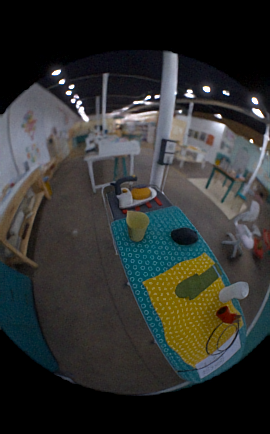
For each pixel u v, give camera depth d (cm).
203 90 130.0
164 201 60.2
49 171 248.5
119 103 613.7
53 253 118.5
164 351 14.8
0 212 45.6
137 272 33.5
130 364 37.7
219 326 17.2
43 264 104.8
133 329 72.4
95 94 299.7
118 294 98.0
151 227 46.0
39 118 122.0
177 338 17.8
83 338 55.8
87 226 153.6
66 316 69.7
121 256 37.2
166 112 46.9
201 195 230.2
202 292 28.0
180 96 296.6
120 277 110.9
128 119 1394.9
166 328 20.9
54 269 104.5
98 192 210.1
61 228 147.1
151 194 57.1
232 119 271.5
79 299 87.7
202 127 436.8
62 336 48.7
